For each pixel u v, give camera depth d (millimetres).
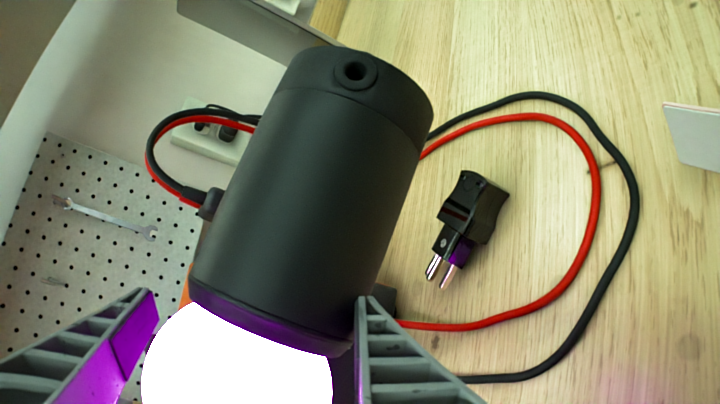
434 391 76
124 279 478
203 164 590
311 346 101
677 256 148
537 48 269
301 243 101
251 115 519
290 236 101
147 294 107
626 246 169
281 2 676
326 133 108
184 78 594
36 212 423
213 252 104
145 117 550
